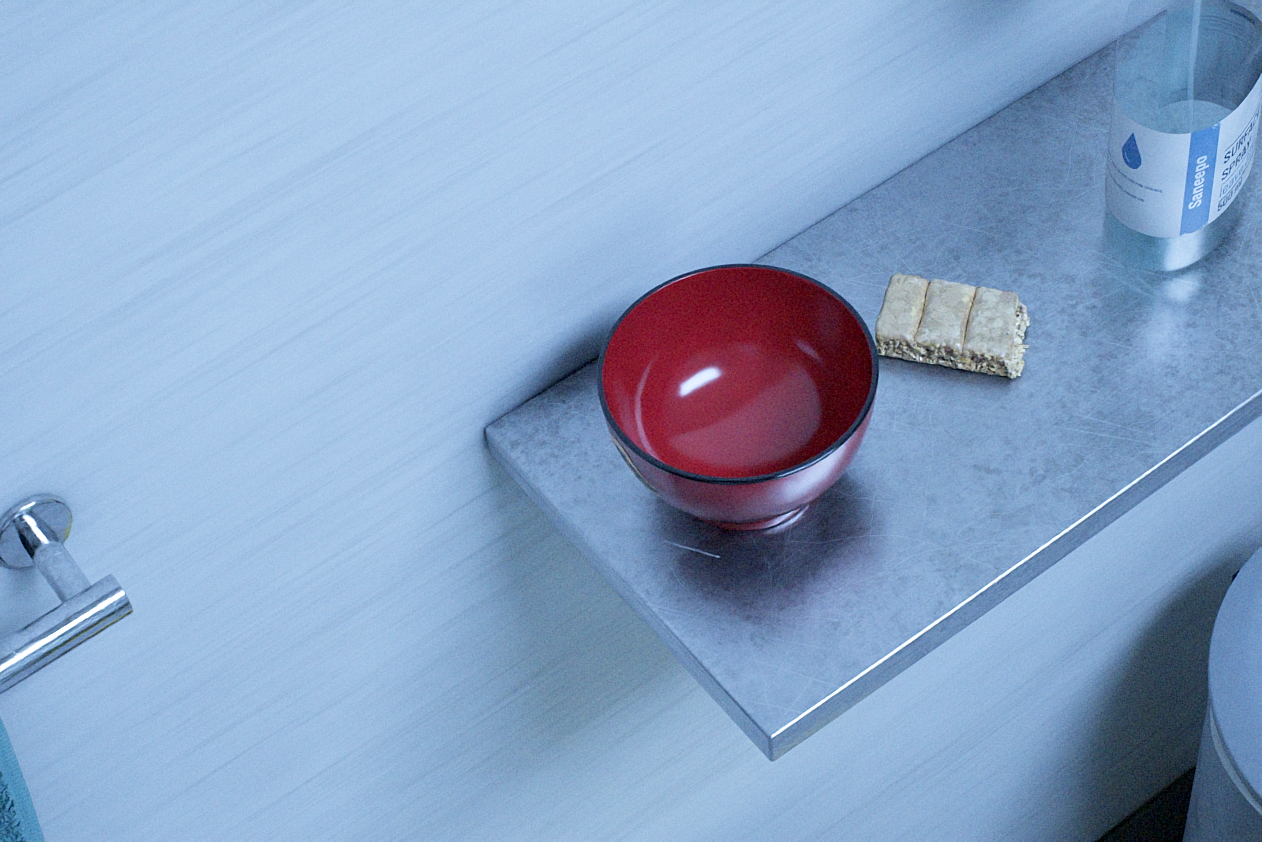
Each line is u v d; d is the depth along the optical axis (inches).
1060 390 43.80
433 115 38.74
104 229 35.98
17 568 39.39
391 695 48.21
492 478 45.75
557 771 53.99
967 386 44.04
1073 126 47.71
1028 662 65.67
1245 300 44.67
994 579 41.49
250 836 48.33
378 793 50.16
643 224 43.72
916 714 63.38
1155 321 44.56
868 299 45.48
